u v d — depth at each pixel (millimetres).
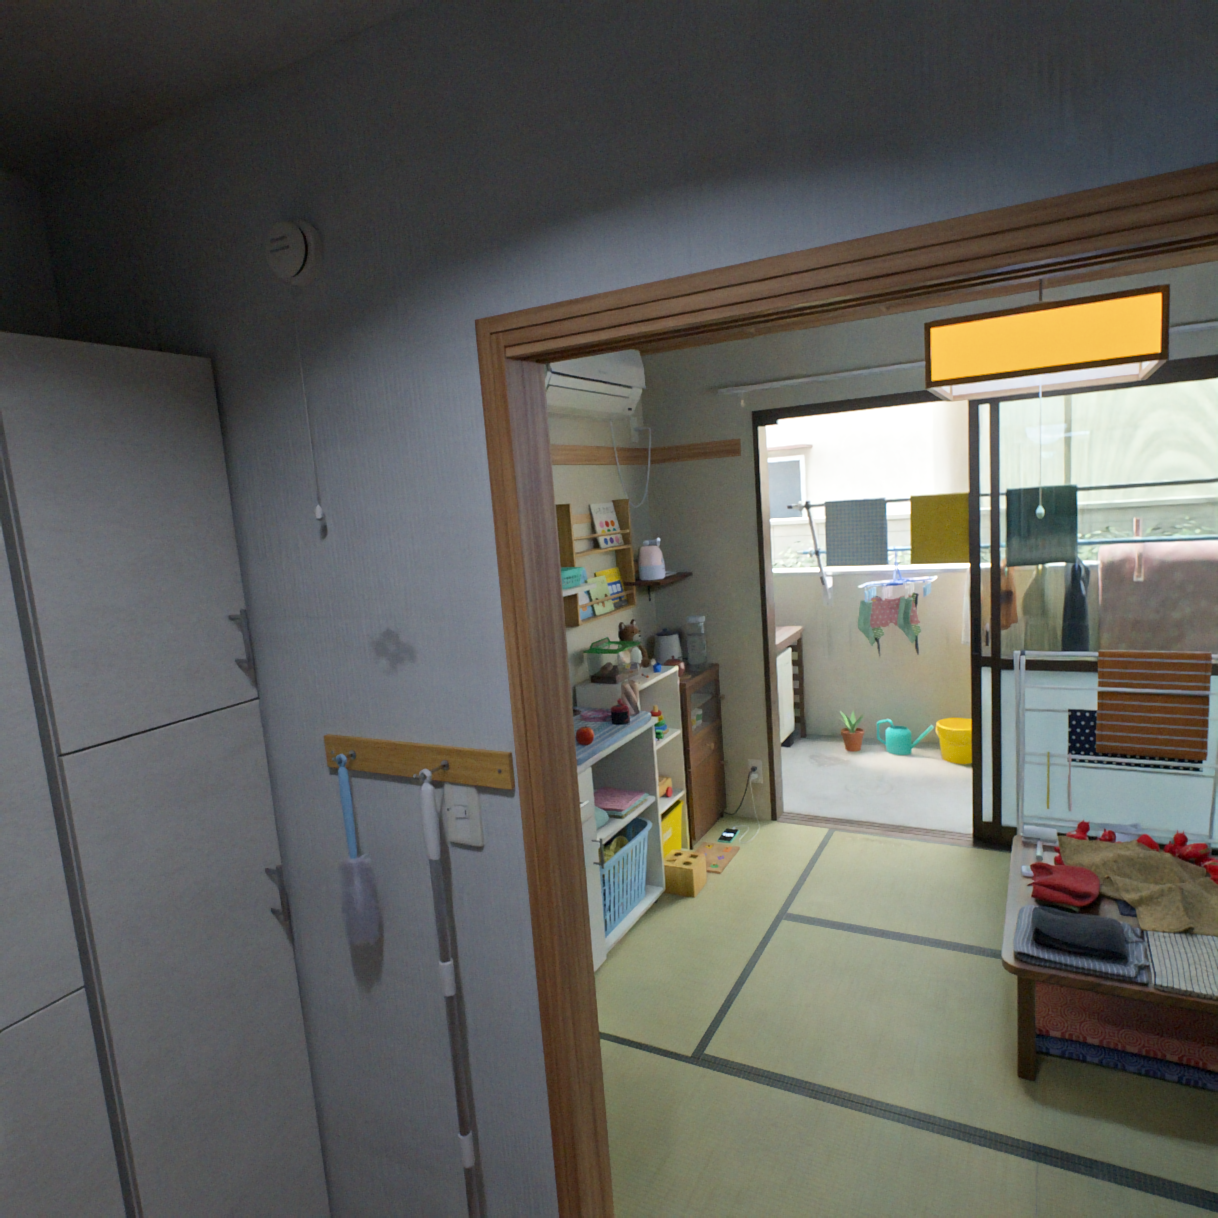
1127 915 2352
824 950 2915
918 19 880
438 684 1353
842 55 920
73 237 1610
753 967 2845
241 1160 1524
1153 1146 1981
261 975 1561
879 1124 2111
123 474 1326
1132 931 2242
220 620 1482
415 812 1425
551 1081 1367
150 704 1367
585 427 3561
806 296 980
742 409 3818
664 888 3360
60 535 1242
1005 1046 2362
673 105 1018
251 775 1540
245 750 1529
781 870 3546
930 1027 2467
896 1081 2257
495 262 1173
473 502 1260
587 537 3416
